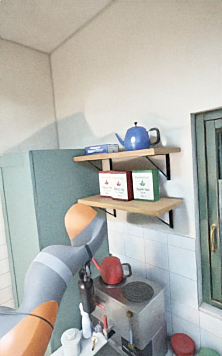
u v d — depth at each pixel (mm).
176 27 921
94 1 1135
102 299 1034
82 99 1427
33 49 1546
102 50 1245
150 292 980
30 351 451
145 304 913
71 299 1188
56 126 1688
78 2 1132
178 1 901
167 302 1120
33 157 1023
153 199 969
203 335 996
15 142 1453
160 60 992
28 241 1154
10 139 1428
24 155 1038
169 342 1102
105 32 1212
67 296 1169
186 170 967
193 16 866
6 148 1409
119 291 1017
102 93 1287
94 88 1332
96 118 1352
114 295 990
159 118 1033
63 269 609
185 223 1002
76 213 737
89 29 1300
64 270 610
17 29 1313
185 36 898
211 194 959
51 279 575
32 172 1021
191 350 960
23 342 453
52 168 1099
